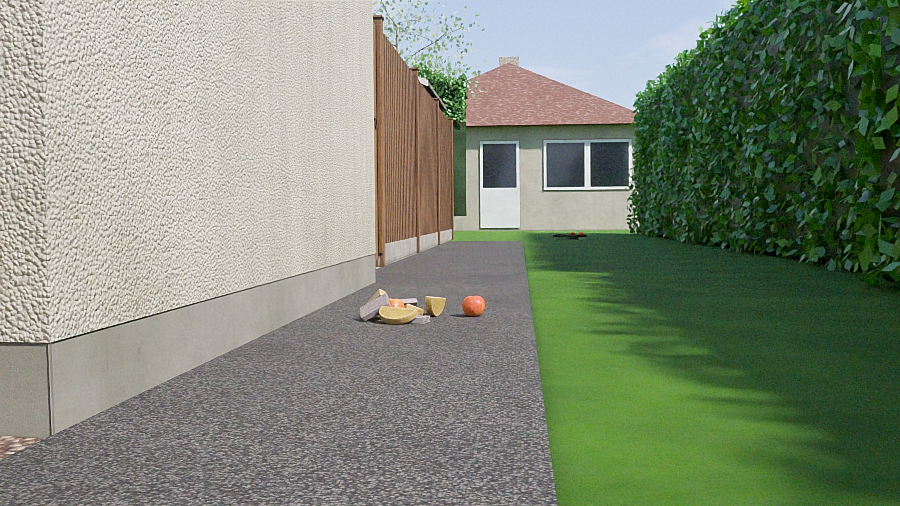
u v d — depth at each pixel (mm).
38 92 1415
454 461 1274
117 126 1684
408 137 7798
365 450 1338
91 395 1580
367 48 4531
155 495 1121
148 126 1829
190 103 2067
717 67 8828
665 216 13308
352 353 2288
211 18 2209
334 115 3708
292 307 3017
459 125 12962
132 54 1750
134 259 1759
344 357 2224
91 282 1577
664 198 12784
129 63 1736
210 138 2204
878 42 4619
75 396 1521
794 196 6655
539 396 1725
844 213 5779
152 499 1105
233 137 2384
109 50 1649
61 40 1470
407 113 7692
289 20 2975
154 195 1859
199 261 2124
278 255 2831
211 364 2130
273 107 2779
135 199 1765
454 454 1311
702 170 10586
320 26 3446
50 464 1261
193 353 2090
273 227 2774
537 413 1577
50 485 1160
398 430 1462
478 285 4453
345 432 1451
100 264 1613
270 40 2744
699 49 10241
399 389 1808
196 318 2112
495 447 1349
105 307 1631
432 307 3062
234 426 1496
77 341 1531
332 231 3658
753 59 8093
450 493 1126
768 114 7370
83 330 1546
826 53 6142
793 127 7028
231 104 2368
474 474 1208
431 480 1183
